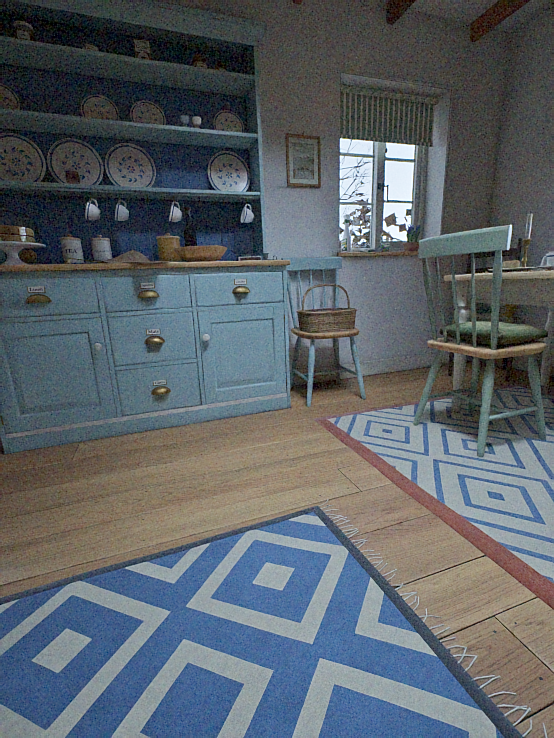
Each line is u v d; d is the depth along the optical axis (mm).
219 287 1921
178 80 1968
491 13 2405
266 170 2310
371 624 814
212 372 2011
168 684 710
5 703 693
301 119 2314
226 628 818
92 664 754
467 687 686
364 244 5019
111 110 1952
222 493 1352
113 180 2004
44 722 659
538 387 1615
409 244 2802
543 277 1441
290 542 1077
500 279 1359
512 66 2689
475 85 2670
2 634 831
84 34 1859
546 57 2474
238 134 2019
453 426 1849
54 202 1969
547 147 2526
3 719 668
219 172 2194
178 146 2106
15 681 730
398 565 983
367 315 2799
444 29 2498
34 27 1791
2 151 1842
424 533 1100
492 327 1440
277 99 2241
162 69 1865
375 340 2875
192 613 859
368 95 2536
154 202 2128
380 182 2800
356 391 2506
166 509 1270
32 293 1649
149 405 1936
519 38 2623
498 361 3052
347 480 1404
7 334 1652
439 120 2745
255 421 2039
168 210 2162
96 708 676
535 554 997
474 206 2905
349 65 2340
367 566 977
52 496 1382
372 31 2341
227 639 793
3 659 775
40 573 1010
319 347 2722
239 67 2122
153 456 1670
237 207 2289
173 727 642
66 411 1806
